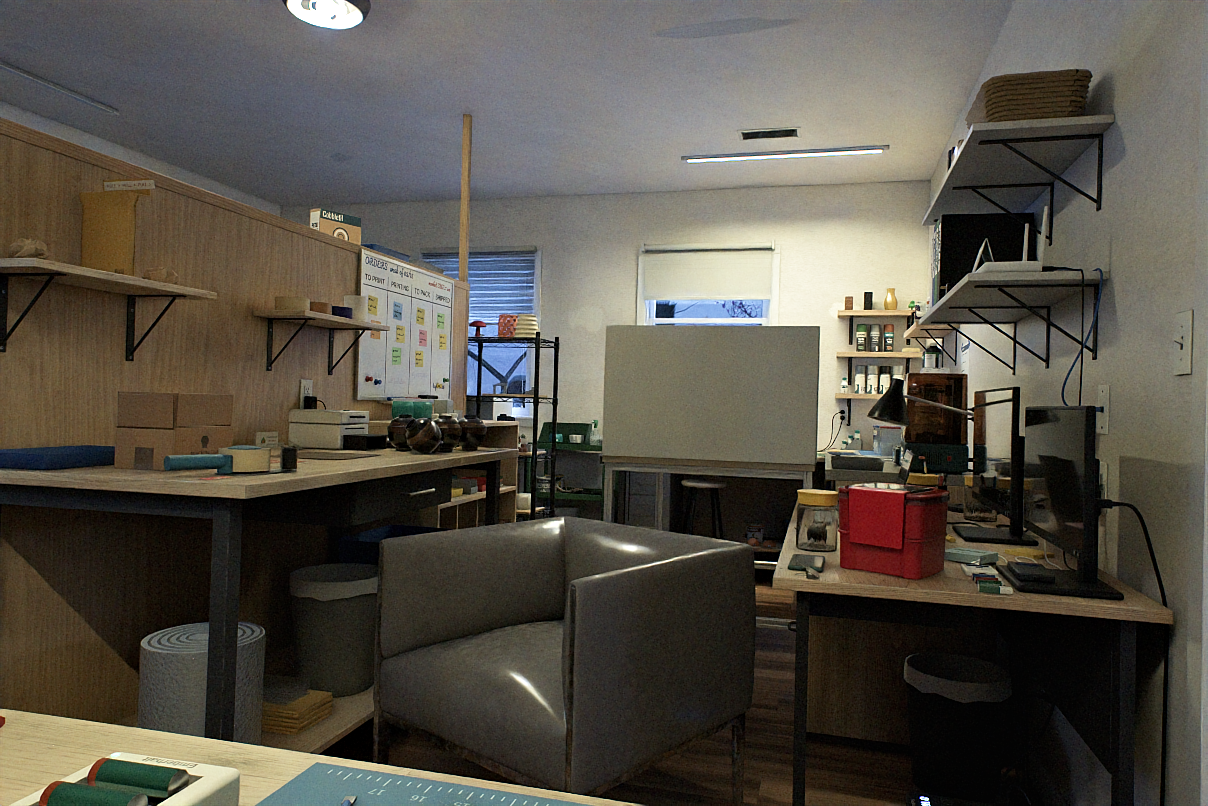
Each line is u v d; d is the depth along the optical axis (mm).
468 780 477
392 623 2047
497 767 1779
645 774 2404
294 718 2140
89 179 2139
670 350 3444
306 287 3023
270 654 2784
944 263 2621
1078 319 2126
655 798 2261
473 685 1852
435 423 2676
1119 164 1862
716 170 5273
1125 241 1809
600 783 1683
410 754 2496
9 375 1946
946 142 4616
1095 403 1976
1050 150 2113
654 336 3462
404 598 2055
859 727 2639
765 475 3359
